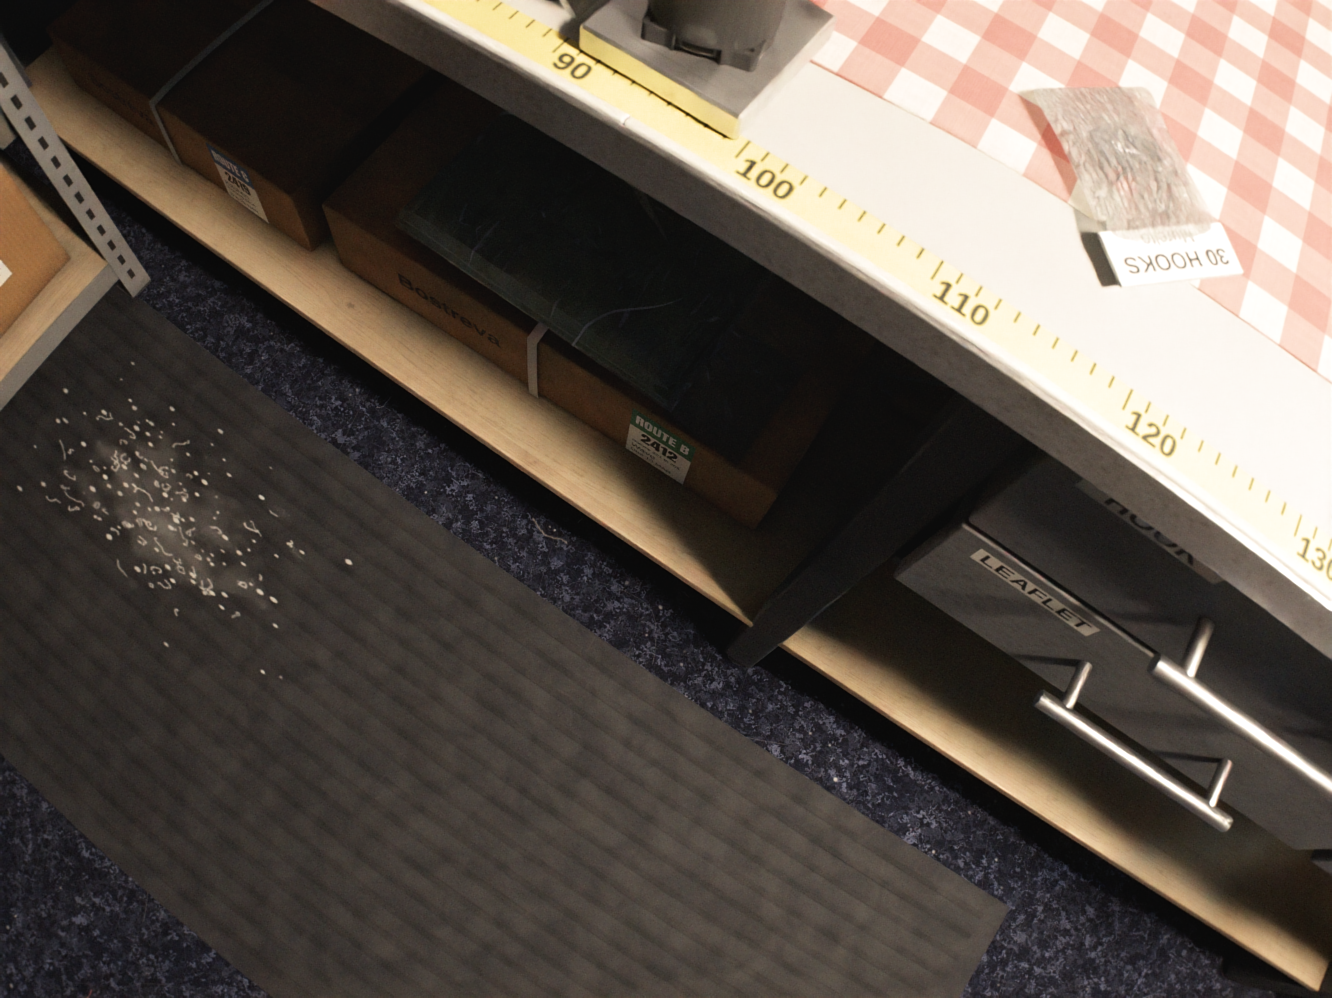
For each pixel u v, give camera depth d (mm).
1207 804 567
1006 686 1035
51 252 1169
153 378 1267
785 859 1141
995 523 529
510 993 1052
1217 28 494
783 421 974
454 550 1232
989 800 1193
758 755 1183
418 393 1083
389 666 1172
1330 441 402
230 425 1255
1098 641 564
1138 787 1008
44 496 1191
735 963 1090
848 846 1153
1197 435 394
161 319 1299
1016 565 552
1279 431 400
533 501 1270
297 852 1081
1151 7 491
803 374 994
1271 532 382
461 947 1066
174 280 1327
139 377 1264
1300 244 441
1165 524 406
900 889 1140
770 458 958
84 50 1068
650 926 1097
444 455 1279
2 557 1156
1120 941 1140
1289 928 962
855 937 1114
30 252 1132
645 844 1130
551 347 976
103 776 1080
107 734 1098
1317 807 554
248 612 1173
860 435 1122
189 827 1074
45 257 1164
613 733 1173
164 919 1034
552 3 439
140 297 1312
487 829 1117
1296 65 494
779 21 406
